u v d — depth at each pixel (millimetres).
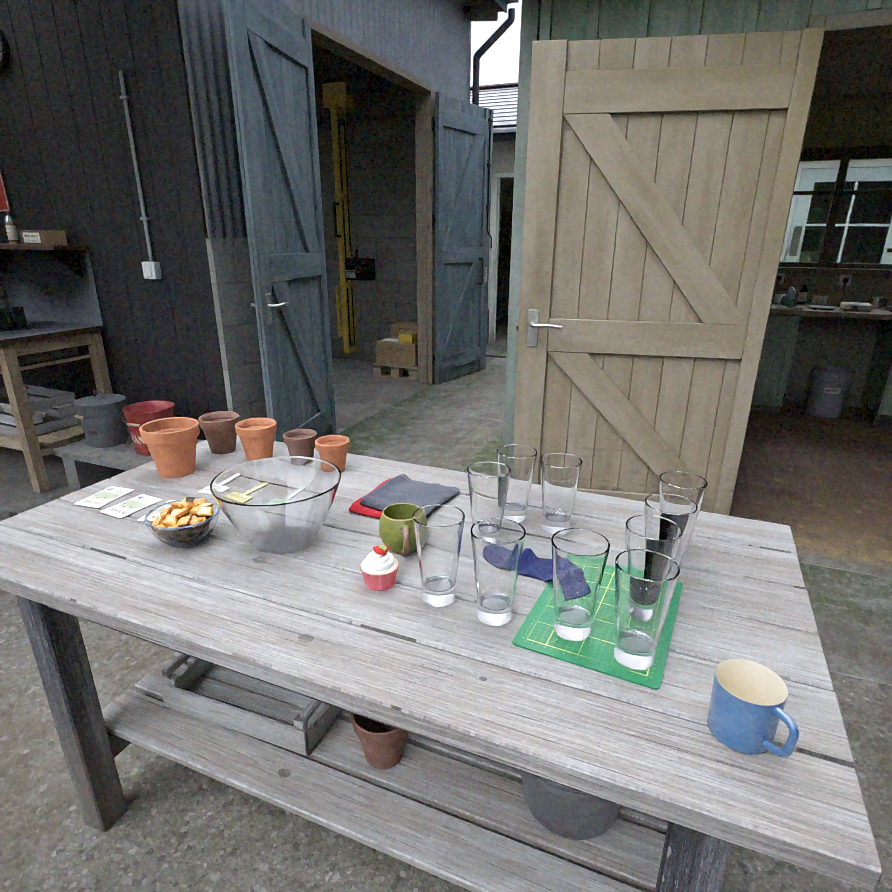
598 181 2294
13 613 2248
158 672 1595
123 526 1258
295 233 3366
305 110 3375
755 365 2403
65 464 3293
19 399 3101
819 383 4769
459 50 5296
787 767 698
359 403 5098
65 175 3203
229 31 2597
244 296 3248
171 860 1367
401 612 980
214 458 1643
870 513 3135
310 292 3623
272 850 1391
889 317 4301
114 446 3311
